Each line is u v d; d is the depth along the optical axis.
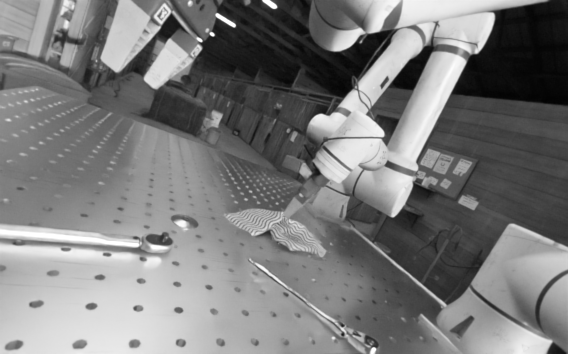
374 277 0.773
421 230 3.776
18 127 0.679
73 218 0.447
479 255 3.069
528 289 0.499
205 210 0.700
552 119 2.939
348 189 1.109
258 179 1.287
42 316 0.281
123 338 0.297
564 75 4.244
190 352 0.315
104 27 5.874
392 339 0.525
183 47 0.361
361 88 0.865
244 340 0.365
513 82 4.944
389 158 0.993
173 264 0.458
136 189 0.642
